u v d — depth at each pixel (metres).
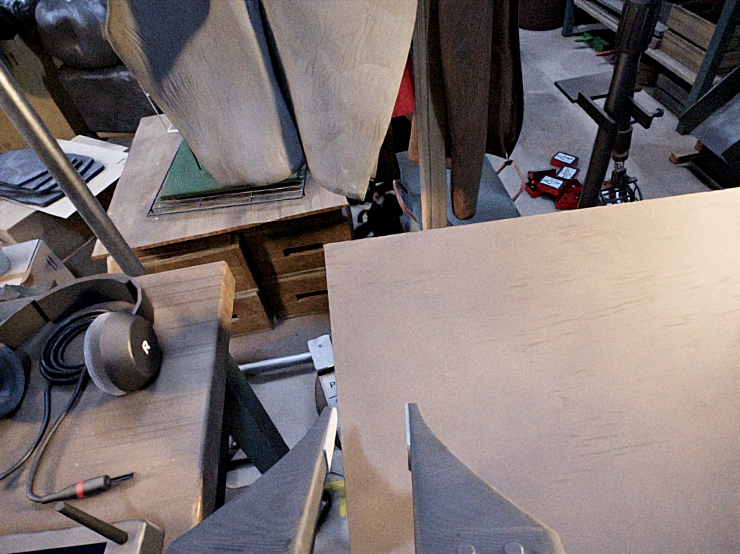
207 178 1.266
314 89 0.549
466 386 0.376
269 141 0.610
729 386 0.363
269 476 0.142
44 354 0.498
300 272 1.468
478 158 0.843
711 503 0.338
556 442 0.358
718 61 1.876
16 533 0.384
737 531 0.331
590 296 0.394
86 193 0.722
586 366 0.375
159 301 0.552
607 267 0.401
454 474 0.137
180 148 1.396
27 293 0.746
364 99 0.544
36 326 0.530
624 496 0.343
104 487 0.394
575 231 0.414
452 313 0.396
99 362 0.413
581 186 1.896
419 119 0.810
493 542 0.113
